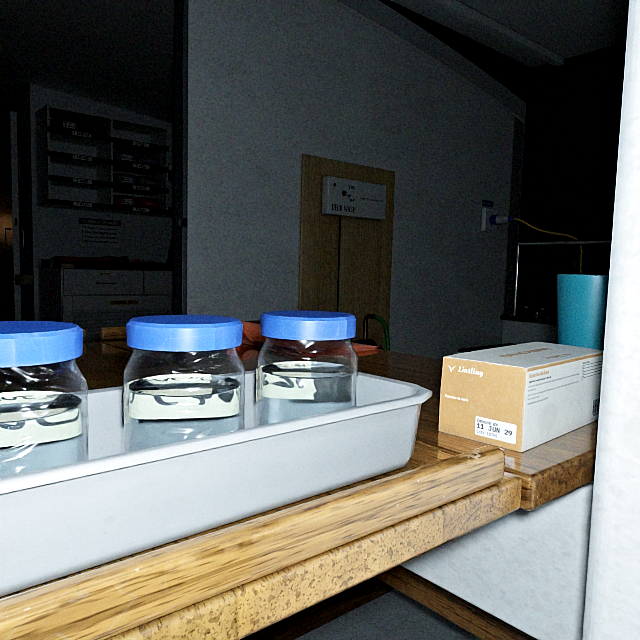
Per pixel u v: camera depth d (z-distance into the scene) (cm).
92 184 381.7
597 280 55.1
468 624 81.8
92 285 364.2
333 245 253.6
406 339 293.5
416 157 286.2
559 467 37.8
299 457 29.4
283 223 237.0
